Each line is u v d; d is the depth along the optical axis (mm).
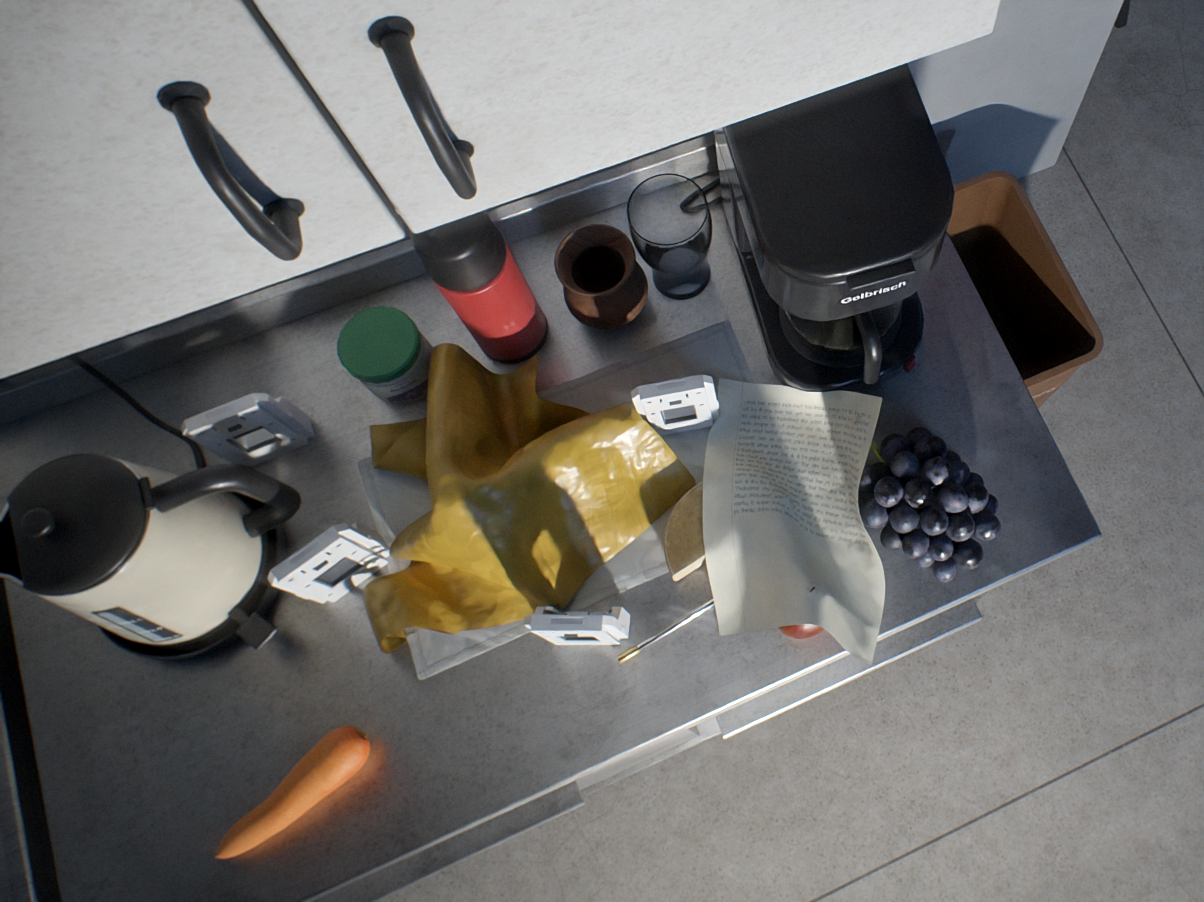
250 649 1136
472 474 1118
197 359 1242
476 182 678
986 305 2233
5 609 1169
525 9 566
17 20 450
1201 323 2318
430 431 1126
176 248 615
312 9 509
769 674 1156
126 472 978
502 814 1150
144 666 1125
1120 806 1971
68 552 946
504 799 1100
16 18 450
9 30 453
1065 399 2240
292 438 1188
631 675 1148
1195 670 2063
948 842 1934
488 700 1132
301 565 1044
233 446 1146
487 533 1105
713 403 1196
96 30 470
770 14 654
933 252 1035
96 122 514
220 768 1095
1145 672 2057
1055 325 1965
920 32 739
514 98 624
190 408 1222
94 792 1081
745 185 1008
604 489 1177
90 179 543
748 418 1253
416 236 1024
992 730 2005
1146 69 2539
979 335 1307
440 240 1024
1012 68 1971
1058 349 1988
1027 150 2305
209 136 517
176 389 1229
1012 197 1949
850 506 1221
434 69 576
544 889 1873
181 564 1020
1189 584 2120
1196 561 2137
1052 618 2082
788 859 1910
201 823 1077
